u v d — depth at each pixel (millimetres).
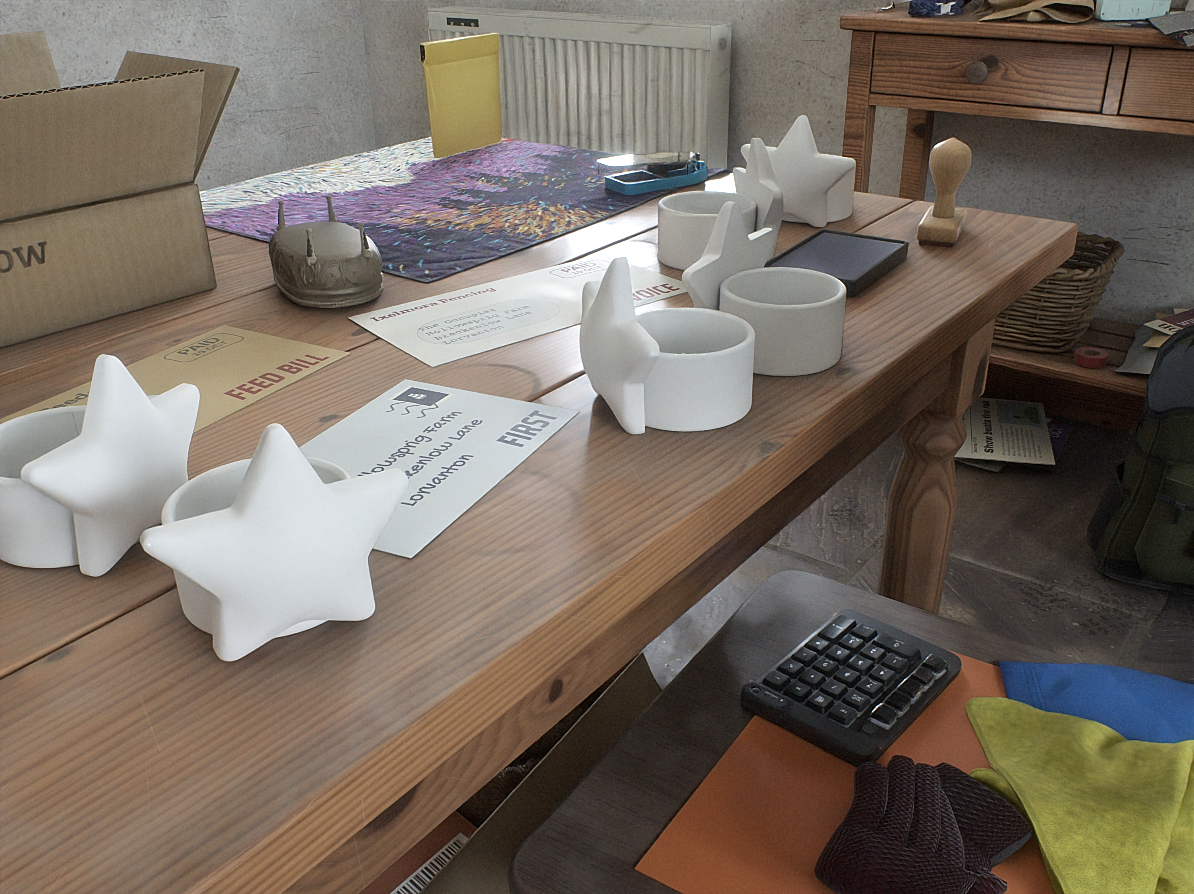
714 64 2392
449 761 493
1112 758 744
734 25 2437
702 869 687
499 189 1043
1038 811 691
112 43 2587
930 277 790
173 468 469
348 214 973
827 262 788
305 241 765
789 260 794
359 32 3140
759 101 2470
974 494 2019
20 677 403
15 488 447
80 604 444
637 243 880
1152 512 1656
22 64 828
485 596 444
